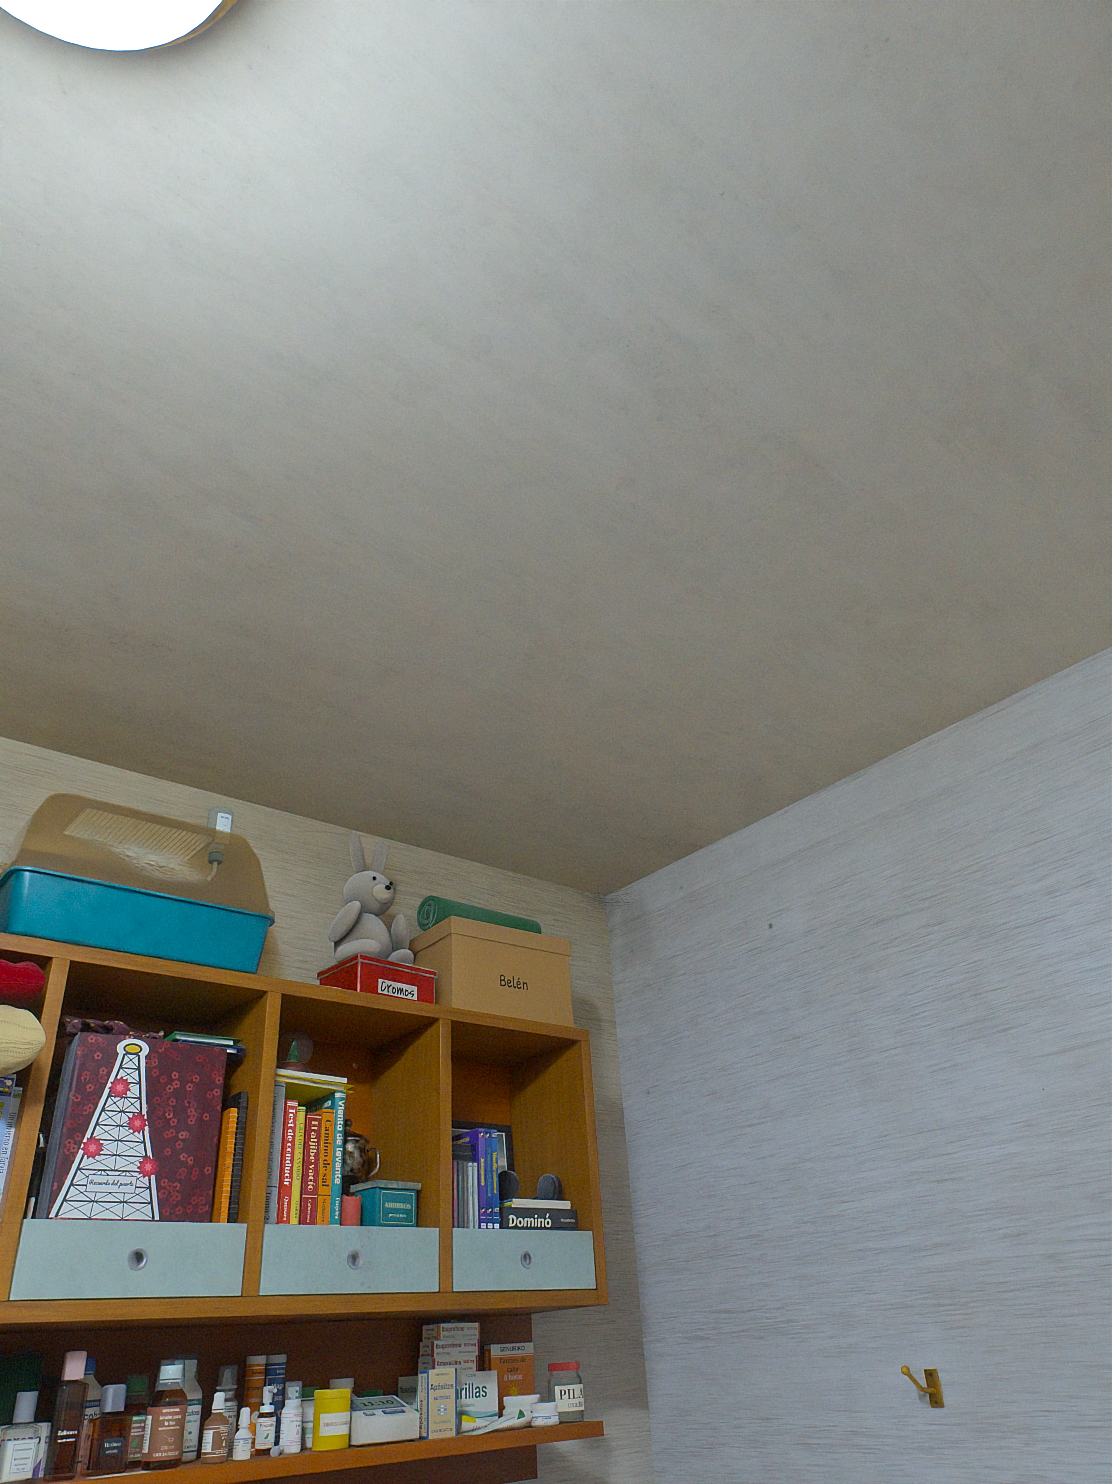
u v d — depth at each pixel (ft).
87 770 7.095
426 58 3.439
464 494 5.170
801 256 4.147
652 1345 7.904
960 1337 6.181
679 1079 8.450
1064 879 6.478
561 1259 6.805
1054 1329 5.803
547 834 8.570
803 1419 6.797
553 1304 6.620
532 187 3.838
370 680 6.512
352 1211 6.194
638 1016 9.015
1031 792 6.810
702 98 3.601
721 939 8.528
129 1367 5.725
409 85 3.508
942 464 5.186
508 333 4.377
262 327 4.281
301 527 5.303
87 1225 5.165
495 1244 6.547
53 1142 5.438
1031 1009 6.407
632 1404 7.692
